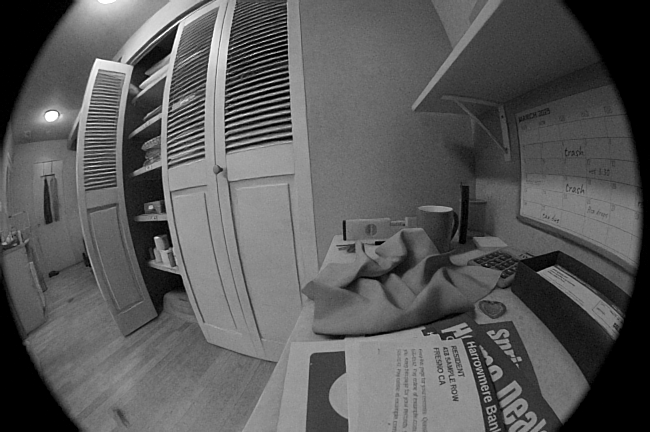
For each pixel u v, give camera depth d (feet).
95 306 2.983
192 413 1.403
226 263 2.470
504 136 1.011
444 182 1.679
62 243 4.474
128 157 3.367
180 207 2.508
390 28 1.445
